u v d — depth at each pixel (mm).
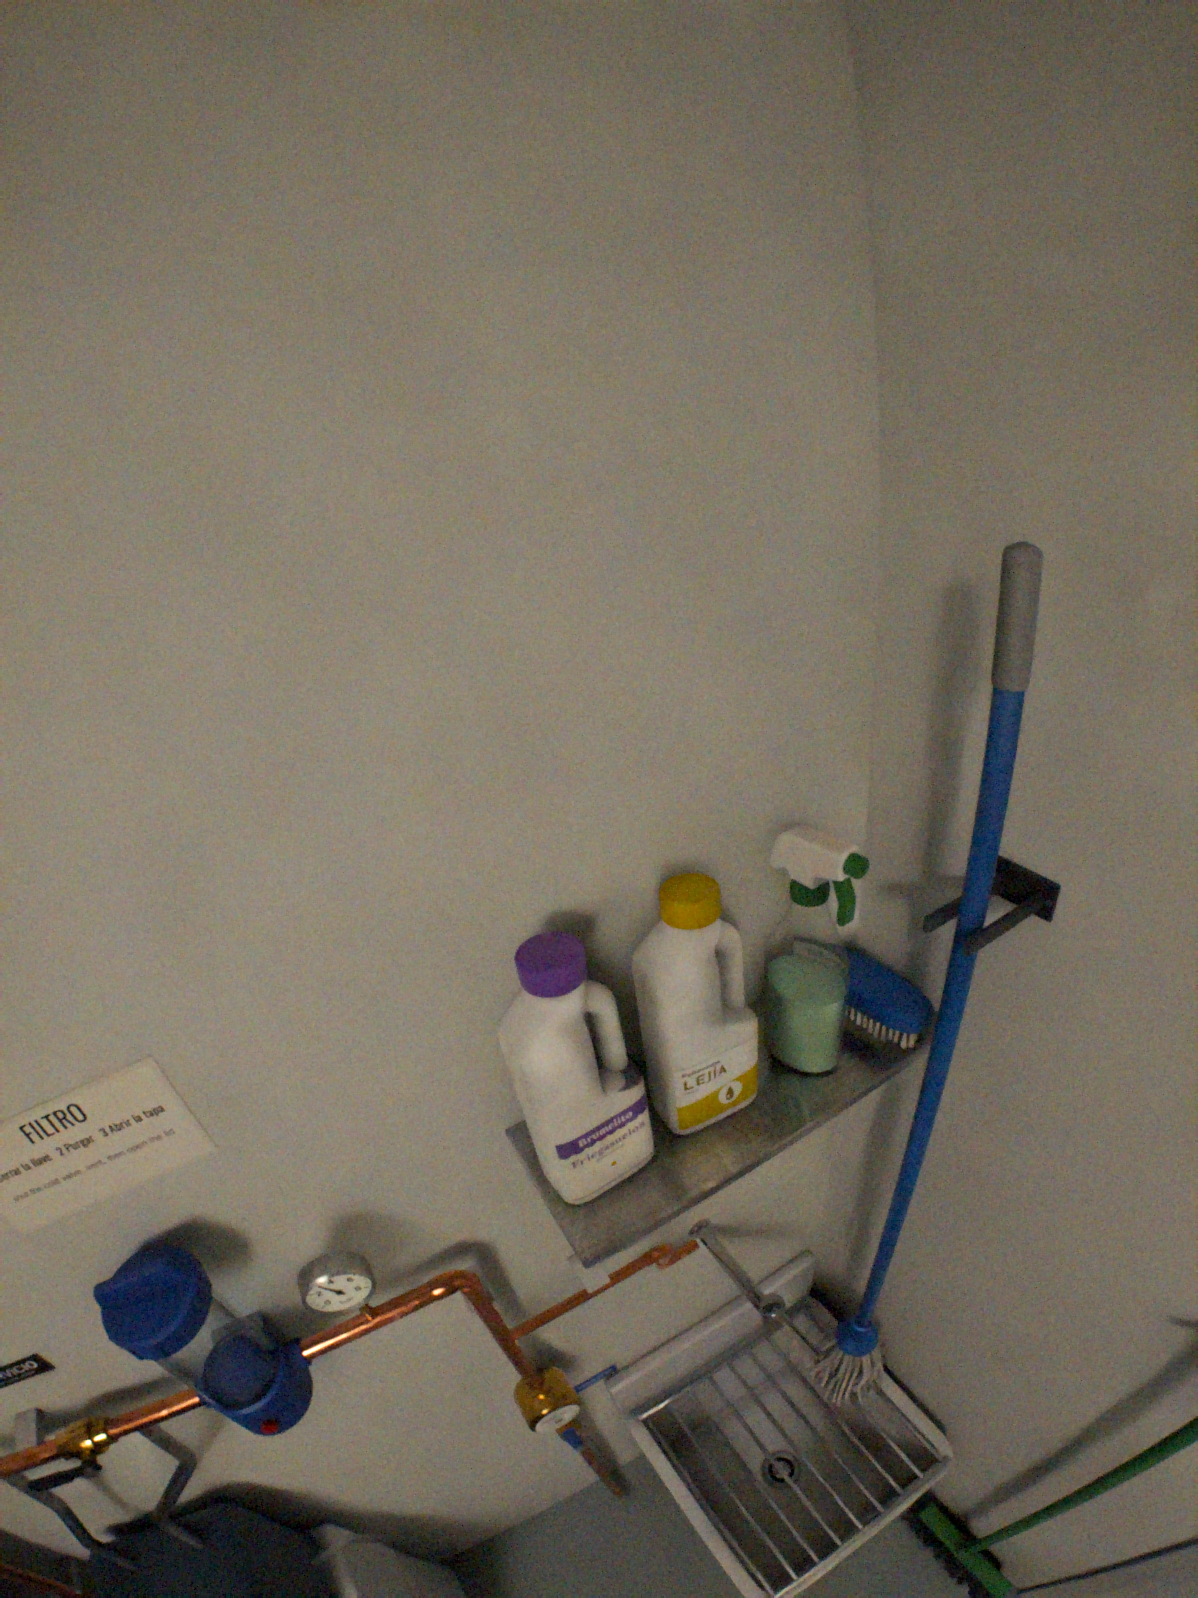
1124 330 310
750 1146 608
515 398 368
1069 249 305
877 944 797
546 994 459
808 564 543
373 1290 540
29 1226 411
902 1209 783
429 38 213
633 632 491
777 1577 1027
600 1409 1119
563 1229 554
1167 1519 602
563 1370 963
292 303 275
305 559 353
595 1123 528
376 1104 556
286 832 421
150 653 328
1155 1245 560
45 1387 471
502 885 530
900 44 280
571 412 390
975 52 250
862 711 657
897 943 766
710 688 550
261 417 301
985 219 336
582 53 253
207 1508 630
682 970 521
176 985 419
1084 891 530
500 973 567
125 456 271
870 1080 656
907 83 302
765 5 266
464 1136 627
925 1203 892
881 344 466
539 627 452
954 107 292
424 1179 625
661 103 294
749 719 586
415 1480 916
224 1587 543
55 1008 374
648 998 543
